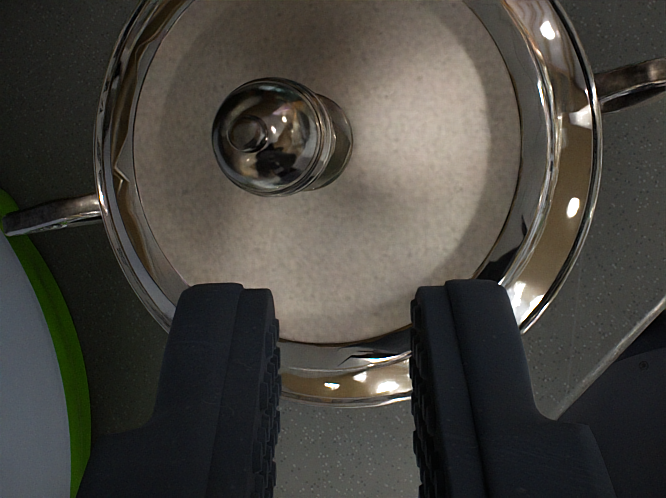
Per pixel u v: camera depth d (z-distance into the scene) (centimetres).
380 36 14.3
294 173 12.0
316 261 14.4
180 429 8.3
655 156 21.9
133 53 15.5
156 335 24.4
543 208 14.6
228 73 14.8
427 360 9.6
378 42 14.3
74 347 23.3
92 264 24.9
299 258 14.5
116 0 24.9
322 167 12.4
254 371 9.2
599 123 14.7
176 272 15.3
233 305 10.1
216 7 15.2
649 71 14.7
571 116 14.7
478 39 14.3
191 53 15.3
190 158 15.0
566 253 14.8
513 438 8.2
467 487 7.8
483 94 14.3
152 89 15.4
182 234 15.3
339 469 23.3
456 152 14.2
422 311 10.2
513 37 14.2
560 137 14.7
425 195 14.1
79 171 25.0
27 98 25.4
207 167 14.8
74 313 25.0
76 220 17.4
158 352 24.4
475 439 8.3
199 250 15.2
